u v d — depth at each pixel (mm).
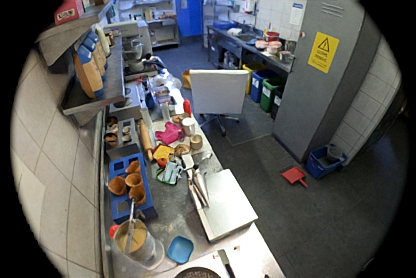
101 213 790
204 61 4672
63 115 721
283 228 1638
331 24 1286
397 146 2395
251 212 772
